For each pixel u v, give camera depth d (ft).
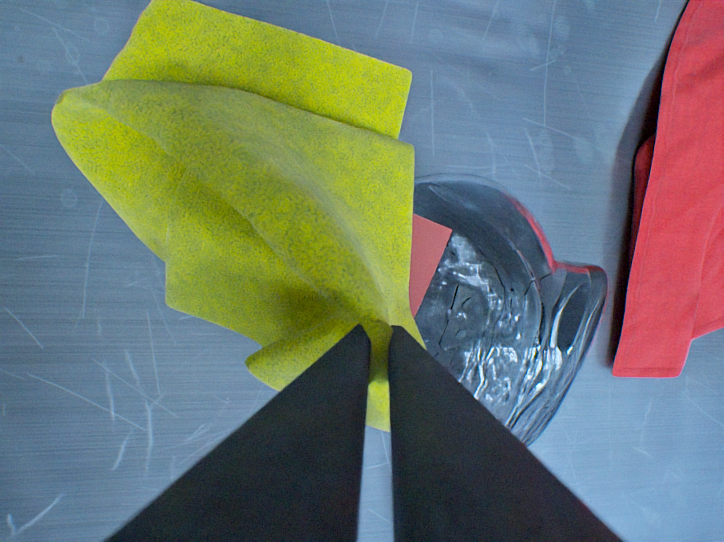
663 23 0.637
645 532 0.819
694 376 0.769
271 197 0.310
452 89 0.602
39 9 0.504
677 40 0.634
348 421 0.174
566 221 0.670
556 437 0.743
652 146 0.638
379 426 0.329
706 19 0.630
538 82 0.621
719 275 0.730
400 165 0.493
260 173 0.318
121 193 0.474
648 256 0.664
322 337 0.355
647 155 0.643
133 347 0.594
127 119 0.348
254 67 0.546
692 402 0.779
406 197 0.477
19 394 0.581
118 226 0.563
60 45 0.514
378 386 0.284
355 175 0.471
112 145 0.455
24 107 0.520
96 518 0.631
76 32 0.515
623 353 0.703
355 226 0.428
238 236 0.457
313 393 0.196
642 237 0.654
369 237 0.435
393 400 0.209
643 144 0.651
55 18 0.509
